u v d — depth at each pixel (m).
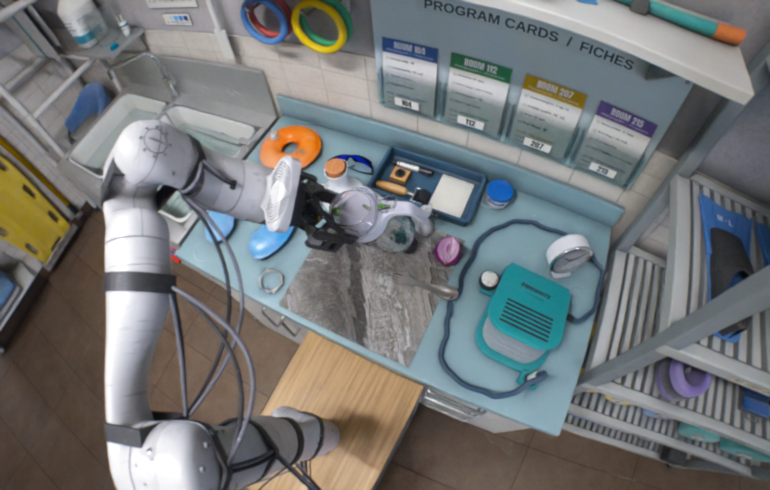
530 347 0.807
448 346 0.923
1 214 1.646
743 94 0.378
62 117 1.903
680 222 0.659
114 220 0.321
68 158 1.453
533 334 0.796
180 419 0.339
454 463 1.538
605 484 1.390
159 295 0.329
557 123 0.851
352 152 1.244
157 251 0.336
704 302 0.573
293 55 1.094
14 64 1.501
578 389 0.936
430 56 0.875
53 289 2.106
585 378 0.883
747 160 0.631
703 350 0.530
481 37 0.770
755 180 0.652
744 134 0.594
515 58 0.774
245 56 1.186
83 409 1.705
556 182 1.026
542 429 0.803
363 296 1.000
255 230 1.126
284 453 0.484
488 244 1.049
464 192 1.131
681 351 0.538
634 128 0.745
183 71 1.387
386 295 0.997
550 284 0.931
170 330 1.930
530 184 1.079
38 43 1.365
